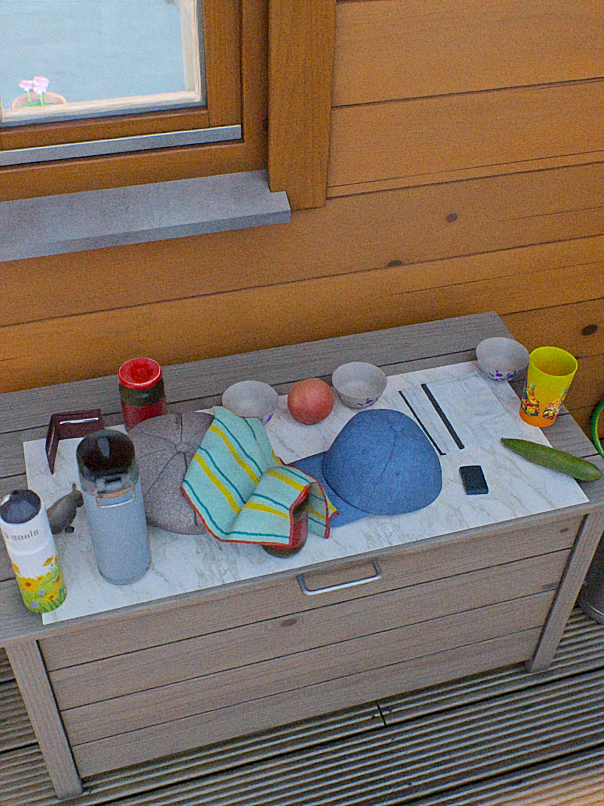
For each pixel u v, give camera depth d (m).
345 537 1.439
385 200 1.711
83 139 1.508
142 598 1.346
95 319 1.702
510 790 1.723
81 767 1.642
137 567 1.341
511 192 1.784
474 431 1.612
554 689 1.878
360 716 1.822
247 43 1.461
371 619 1.589
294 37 1.431
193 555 1.405
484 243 1.851
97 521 1.260
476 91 1.615
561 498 1.510
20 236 1.503
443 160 1.689
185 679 1.547
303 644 1.580
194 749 1.766
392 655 1.696
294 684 1.663
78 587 1.357
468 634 1.725
